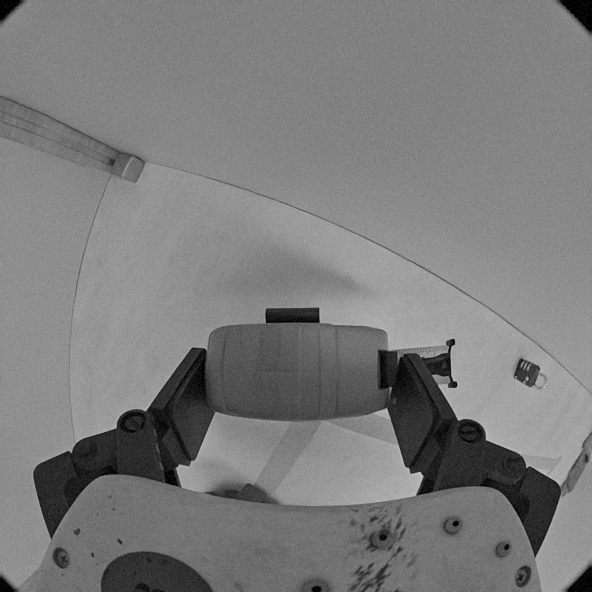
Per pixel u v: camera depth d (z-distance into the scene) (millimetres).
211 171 258
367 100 63
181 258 312
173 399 69
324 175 153
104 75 66
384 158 98
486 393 273
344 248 285
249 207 295
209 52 55
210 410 97
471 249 139
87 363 358
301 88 70
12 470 154
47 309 284
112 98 98
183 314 318
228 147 163
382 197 145
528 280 115
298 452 315
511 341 262
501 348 266
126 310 331
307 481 319
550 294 104
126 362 340
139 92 91
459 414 281
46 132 137
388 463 300
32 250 219
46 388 302
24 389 238
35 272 238
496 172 59
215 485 343
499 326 264
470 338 272
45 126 126
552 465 248
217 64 63
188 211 305
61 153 176
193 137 159
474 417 278
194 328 317
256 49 51
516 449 267
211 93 88
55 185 216
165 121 135
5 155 101
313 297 294
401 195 128
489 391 272
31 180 167
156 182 308
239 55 56
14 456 175
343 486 312
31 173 161
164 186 307
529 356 258
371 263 283
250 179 238
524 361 248
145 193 312
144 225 316
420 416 69
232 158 187
